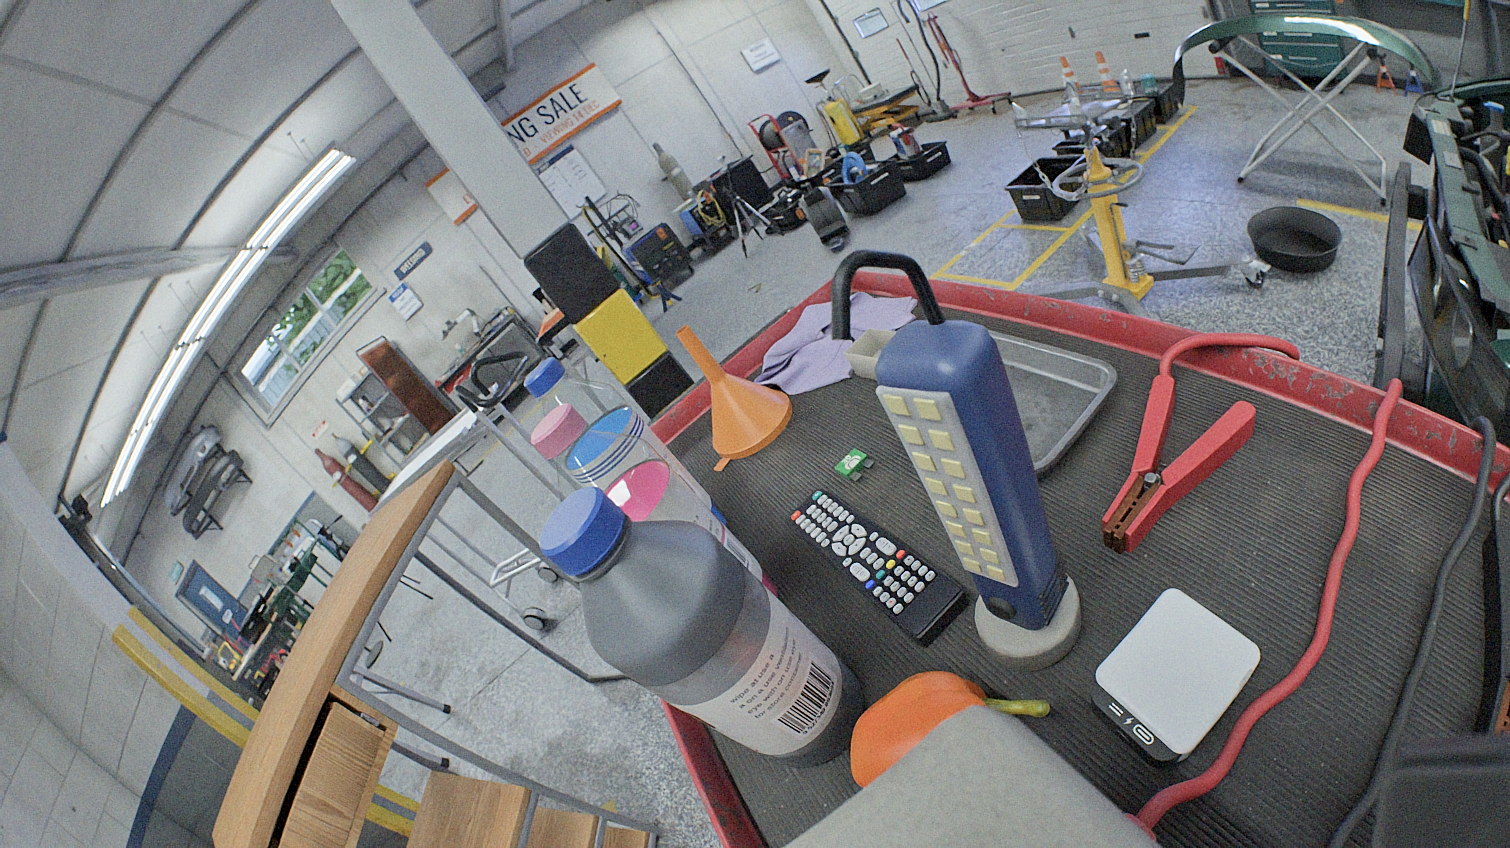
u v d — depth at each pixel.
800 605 0.418
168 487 3.710
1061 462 0.373
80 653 0.511
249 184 2.590
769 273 4.039
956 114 5.112
